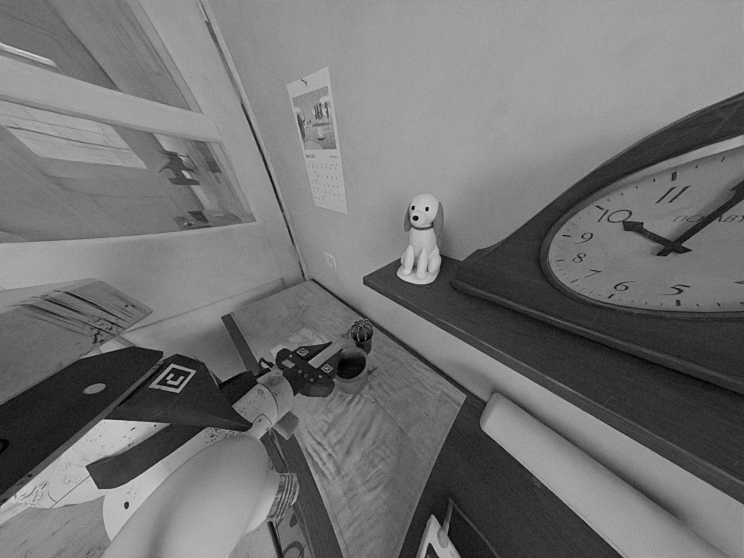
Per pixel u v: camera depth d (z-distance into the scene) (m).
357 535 0.375
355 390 0.544
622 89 0.224
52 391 0.128
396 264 0.395
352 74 0.410
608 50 0.223
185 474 0.167
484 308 0.275
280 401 0.289
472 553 0.367
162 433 0.207
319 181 0.643
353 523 0.384
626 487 0.342
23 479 0.122
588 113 0.238
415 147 0.375
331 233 0.748
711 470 0.156
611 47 0.222
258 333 0.763
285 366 0.357
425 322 0.583
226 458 0.175
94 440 0.203
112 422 0.205
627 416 0.171
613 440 0.377
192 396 0.170
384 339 0.728
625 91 0.224
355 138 0.468
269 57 0.565
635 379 0.196
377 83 0.380
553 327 0.245
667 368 0.207
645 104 0.221
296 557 0.905
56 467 0.229
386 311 0.715
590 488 0.337
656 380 0.197
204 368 0.185
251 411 0.258
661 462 0.351
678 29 0.206
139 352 0.156
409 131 0.371
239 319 0.832
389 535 0.374
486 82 0.279
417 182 0.402
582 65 0.233
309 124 0.558
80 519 0.487
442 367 0.623
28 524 0.497
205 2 0.649
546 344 0.224
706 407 0.182
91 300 0.099
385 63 0.358
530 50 0.250
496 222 0.333
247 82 0.694
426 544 0.329
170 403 0.159
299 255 1.106
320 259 0.937
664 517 0.326
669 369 0.206
